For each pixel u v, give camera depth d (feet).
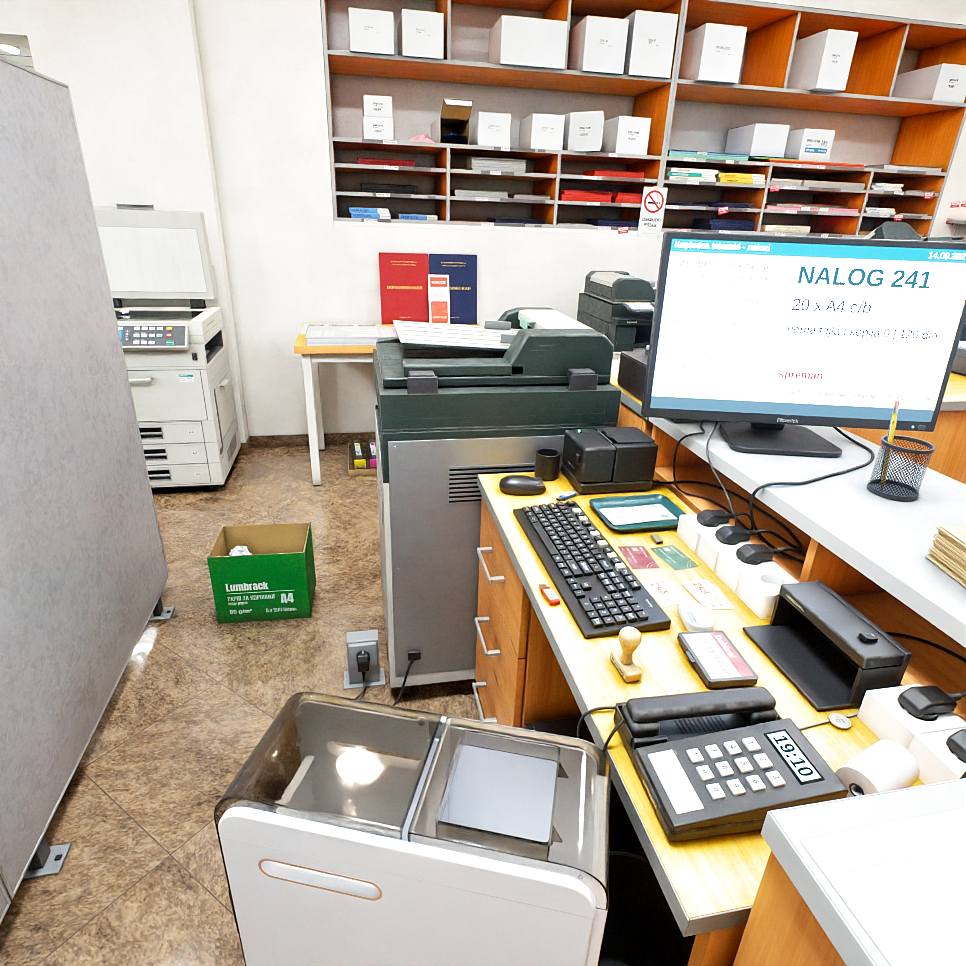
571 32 11.060
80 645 5.129
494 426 4.999
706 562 3.842
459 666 5.929
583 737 4.151
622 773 2.383
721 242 3.985
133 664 6.408
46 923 4.102
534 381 5.079
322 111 10.187
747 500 4.706
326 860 2.087
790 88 11.958
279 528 7.499
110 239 9.458
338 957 2.307
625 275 10.863
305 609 7.180
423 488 5.092
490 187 12.610
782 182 12.200
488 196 11.242
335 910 2.191
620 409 5.759
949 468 6.143
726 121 12.978
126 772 5.201
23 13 8.697
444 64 10.304
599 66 10.647
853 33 11.055
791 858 1.600
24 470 4.413
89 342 5.589
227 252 10.756
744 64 12.580
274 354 11.599
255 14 9.508
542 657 4.112
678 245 4.007
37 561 4.527
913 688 2.547
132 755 5.361
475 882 1.980
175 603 7.401
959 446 6.053
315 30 9.733
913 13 11.344
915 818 1.681
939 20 11.482
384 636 6.966
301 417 12.181
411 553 5.320
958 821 1.677
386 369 5.086
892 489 3.759
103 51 9.033
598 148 10.957
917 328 4.078
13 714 4.132
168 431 9.578
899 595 2.826
